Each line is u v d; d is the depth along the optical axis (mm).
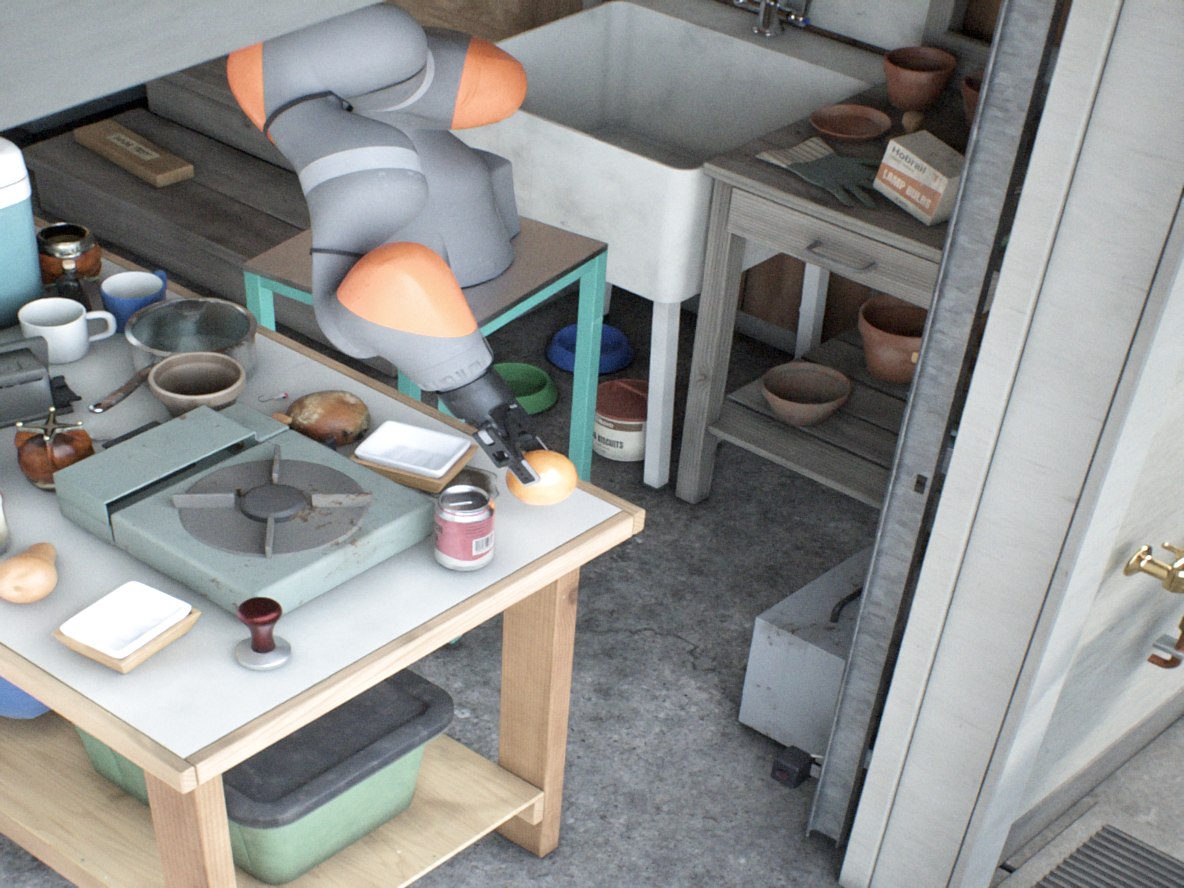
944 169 3060
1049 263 2170
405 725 2762
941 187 3063
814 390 3760
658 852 3144
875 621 2800
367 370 4184
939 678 2684
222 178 4484
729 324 3538
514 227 3197
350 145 2407
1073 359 2225
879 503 3532
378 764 2712
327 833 2809
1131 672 3030
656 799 3234
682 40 3779
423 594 2443
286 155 2471
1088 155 2058
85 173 4486
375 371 4182
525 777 3008
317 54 2446
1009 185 2208
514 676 2859
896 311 3847
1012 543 2451
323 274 2446
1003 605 2524
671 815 3207
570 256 3161
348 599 2432
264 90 2464
